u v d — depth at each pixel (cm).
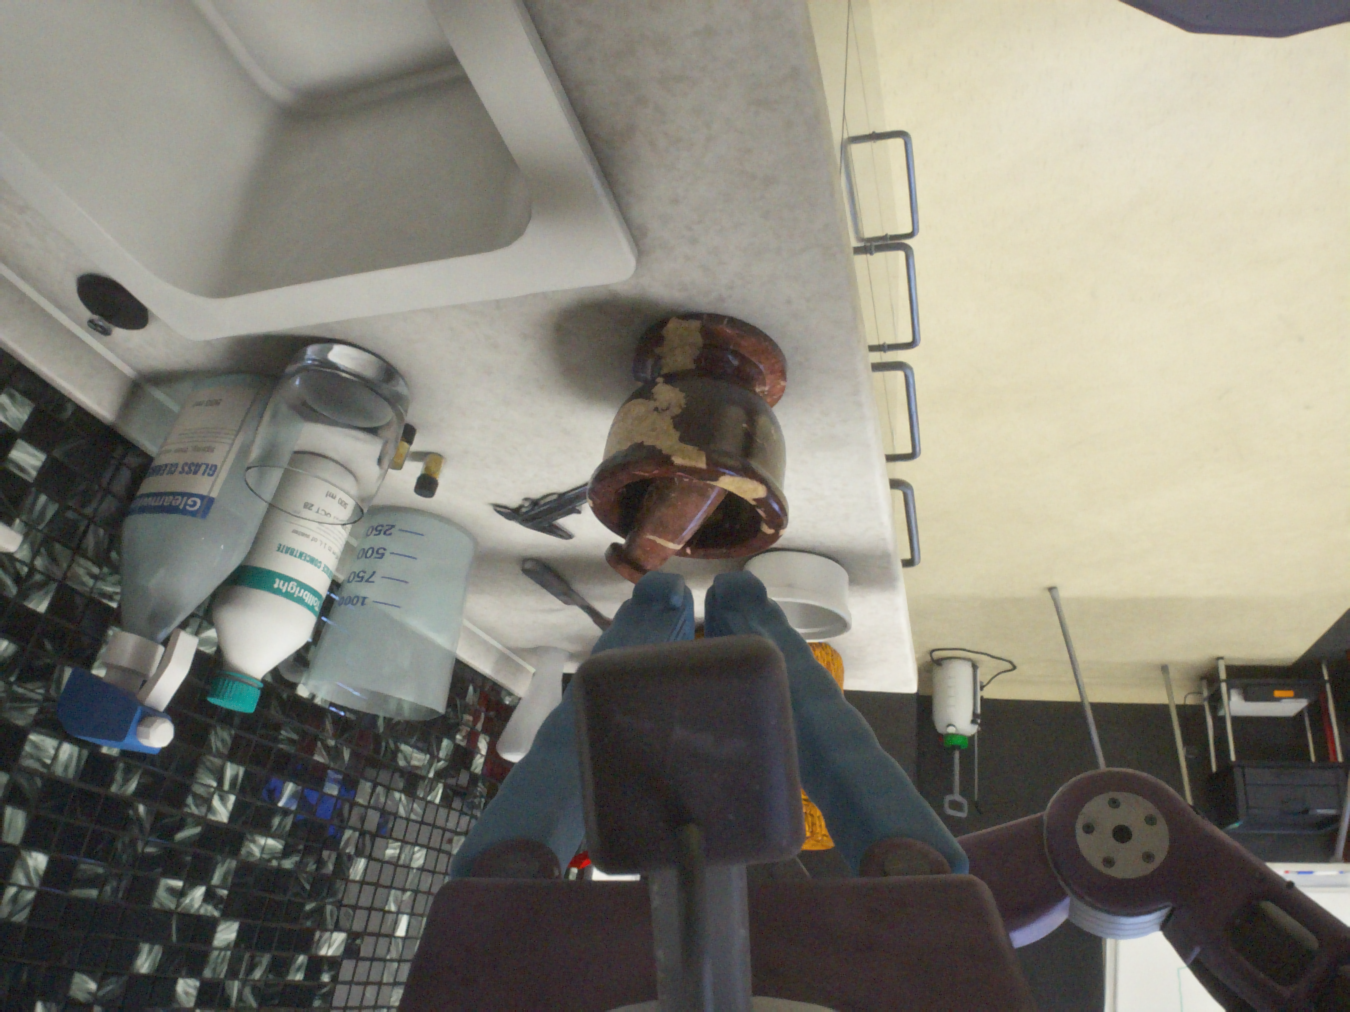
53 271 45.8
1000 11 103.7
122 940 53.7
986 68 111.6
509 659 104.5
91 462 53.9
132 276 43.5
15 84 34.8
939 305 155.7
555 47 29.4
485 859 15.3
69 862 50.5
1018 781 317.3
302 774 72.3
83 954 50.5
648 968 12.0
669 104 31.0
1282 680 276.0
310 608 58.2
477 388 50.8
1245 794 263.8
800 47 28.1
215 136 46.4
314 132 49.7
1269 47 99.0
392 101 48.2
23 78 35.1
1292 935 39.9
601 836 8.3
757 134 31.6
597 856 8.3
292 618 56.6
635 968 12.0
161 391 57.2
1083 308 149.7
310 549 58.6
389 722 84.3
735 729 8.3
